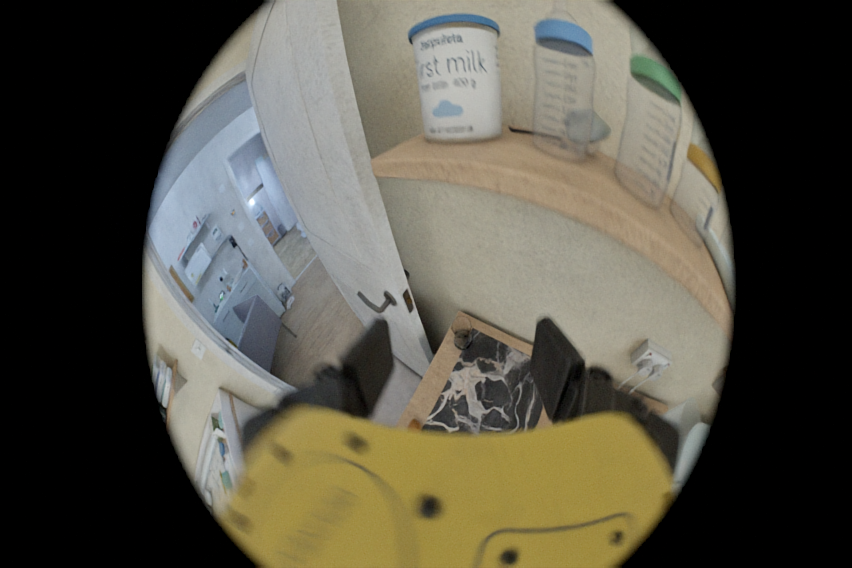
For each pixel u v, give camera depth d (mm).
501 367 546
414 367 1282
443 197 428
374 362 80
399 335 851
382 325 92
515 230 375
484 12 109
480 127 150
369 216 332
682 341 158
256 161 2172
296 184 488
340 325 1777
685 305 135
